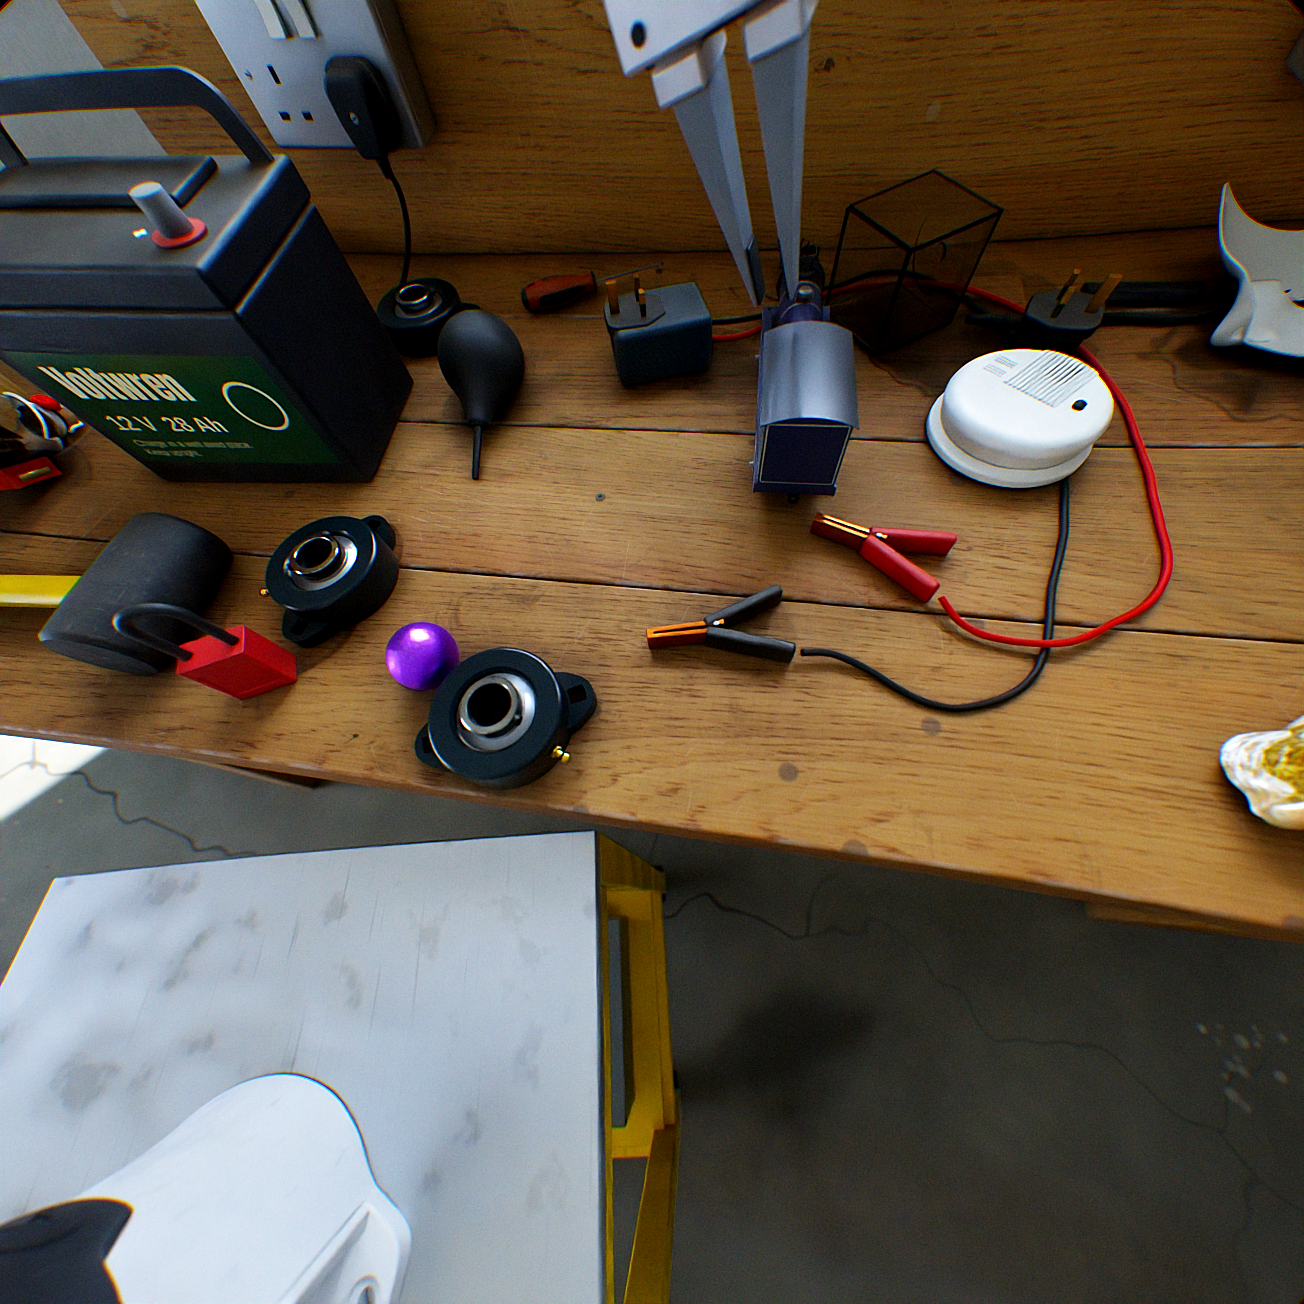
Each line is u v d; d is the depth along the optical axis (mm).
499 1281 249
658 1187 596
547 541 370
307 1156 254
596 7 395
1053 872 249
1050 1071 899
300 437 373
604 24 401
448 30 419
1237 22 362
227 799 1253
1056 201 451
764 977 991
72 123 568
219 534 403
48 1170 285
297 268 336
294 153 509
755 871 1077
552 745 280
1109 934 977
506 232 534
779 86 219
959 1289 804
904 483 365
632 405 427
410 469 417
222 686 316
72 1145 289
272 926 327
